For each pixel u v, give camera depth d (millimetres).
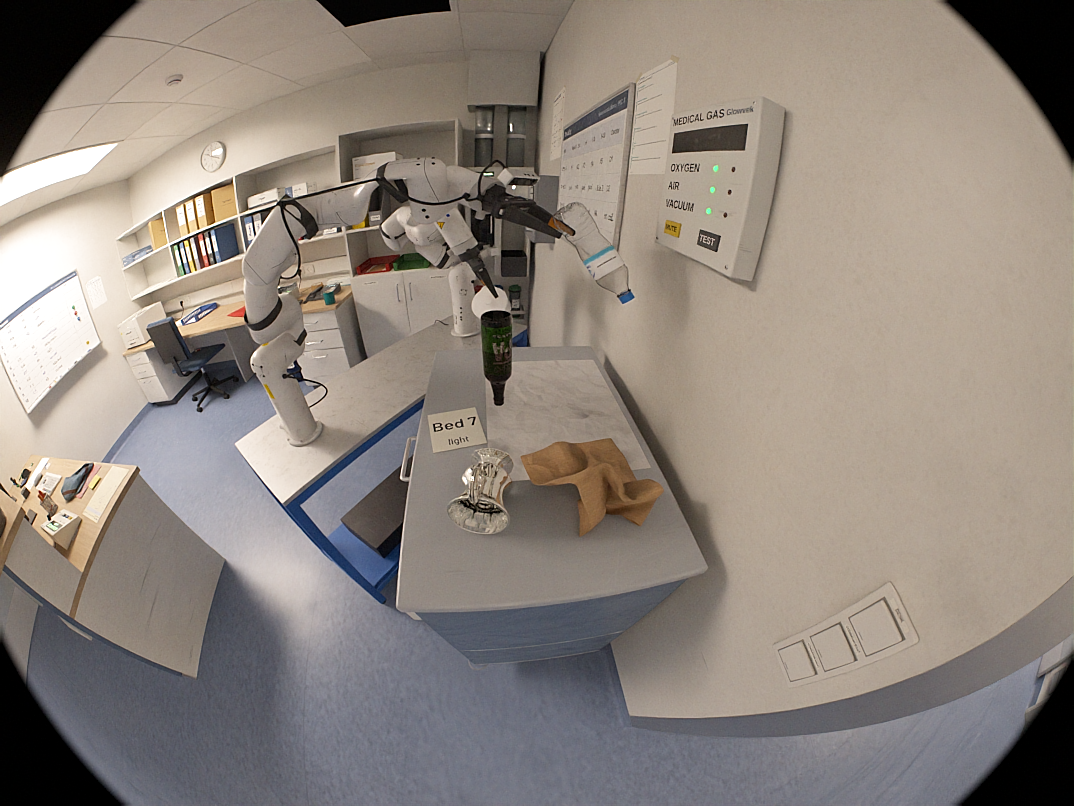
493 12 753
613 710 857
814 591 273
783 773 464
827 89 142
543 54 1313
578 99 921
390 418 922
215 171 1379
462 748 709
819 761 442
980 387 104
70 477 425
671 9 267
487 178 518
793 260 301
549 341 1945
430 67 1379
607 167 776
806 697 221
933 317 143
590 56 703
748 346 411
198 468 1551
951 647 74
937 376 148
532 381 822
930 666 86
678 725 490
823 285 266
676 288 582
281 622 972
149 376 1754
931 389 155
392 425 941
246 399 2211
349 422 895
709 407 519
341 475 1707
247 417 2030
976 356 105
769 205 306
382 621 1095
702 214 398
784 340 342
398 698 838
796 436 333
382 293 2131
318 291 2098
